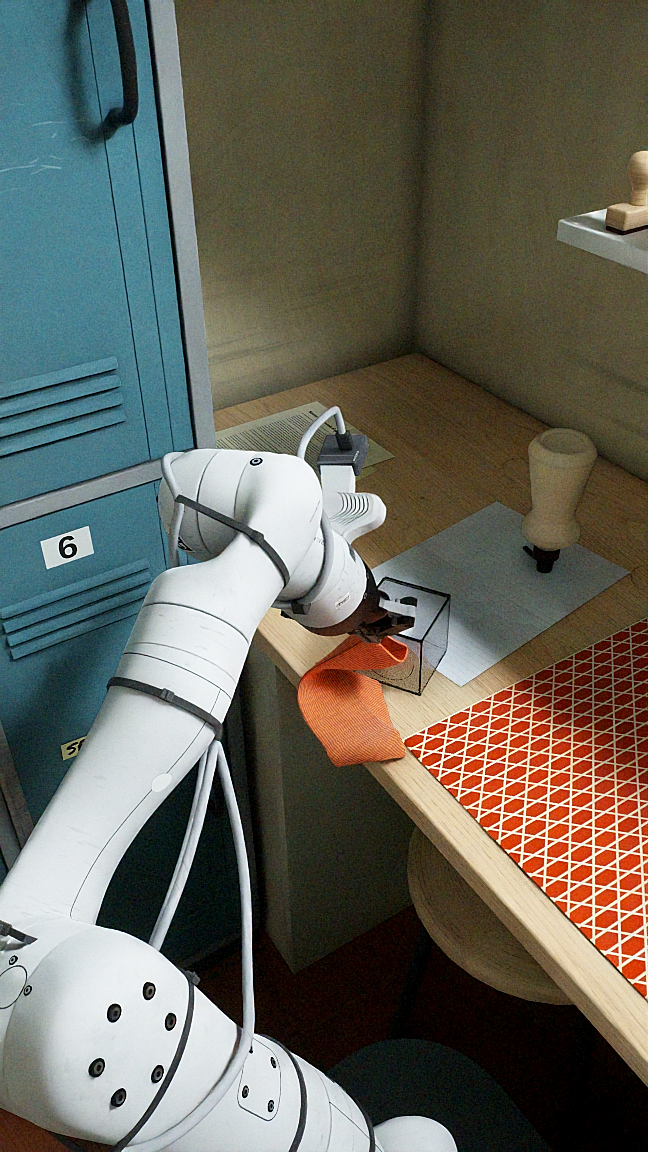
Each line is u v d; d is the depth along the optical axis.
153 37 0.750
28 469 0.886
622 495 1.271
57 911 0.510
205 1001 0.503
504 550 1.173
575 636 1.045
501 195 1.354
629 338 1.243
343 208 1.445
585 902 0.779
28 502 0.902
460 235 1.458
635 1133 1.329
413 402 1.495
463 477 1.314
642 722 0.938
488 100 1.314
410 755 0.911
